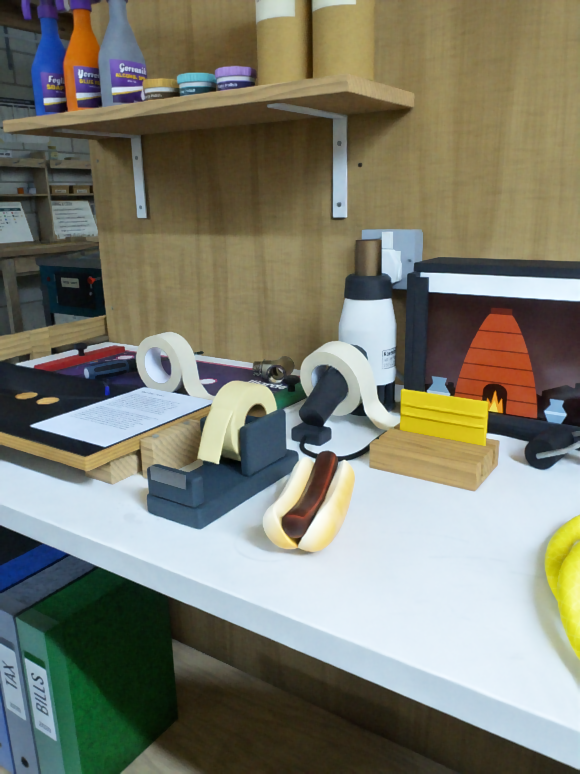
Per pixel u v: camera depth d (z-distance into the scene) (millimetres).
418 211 959
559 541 529
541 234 873
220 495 615
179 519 603
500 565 529
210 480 648
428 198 946
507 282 782
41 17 1097
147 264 1292
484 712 398
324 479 603
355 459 748
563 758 376
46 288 3251
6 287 4249
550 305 758
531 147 853
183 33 1109
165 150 1195
